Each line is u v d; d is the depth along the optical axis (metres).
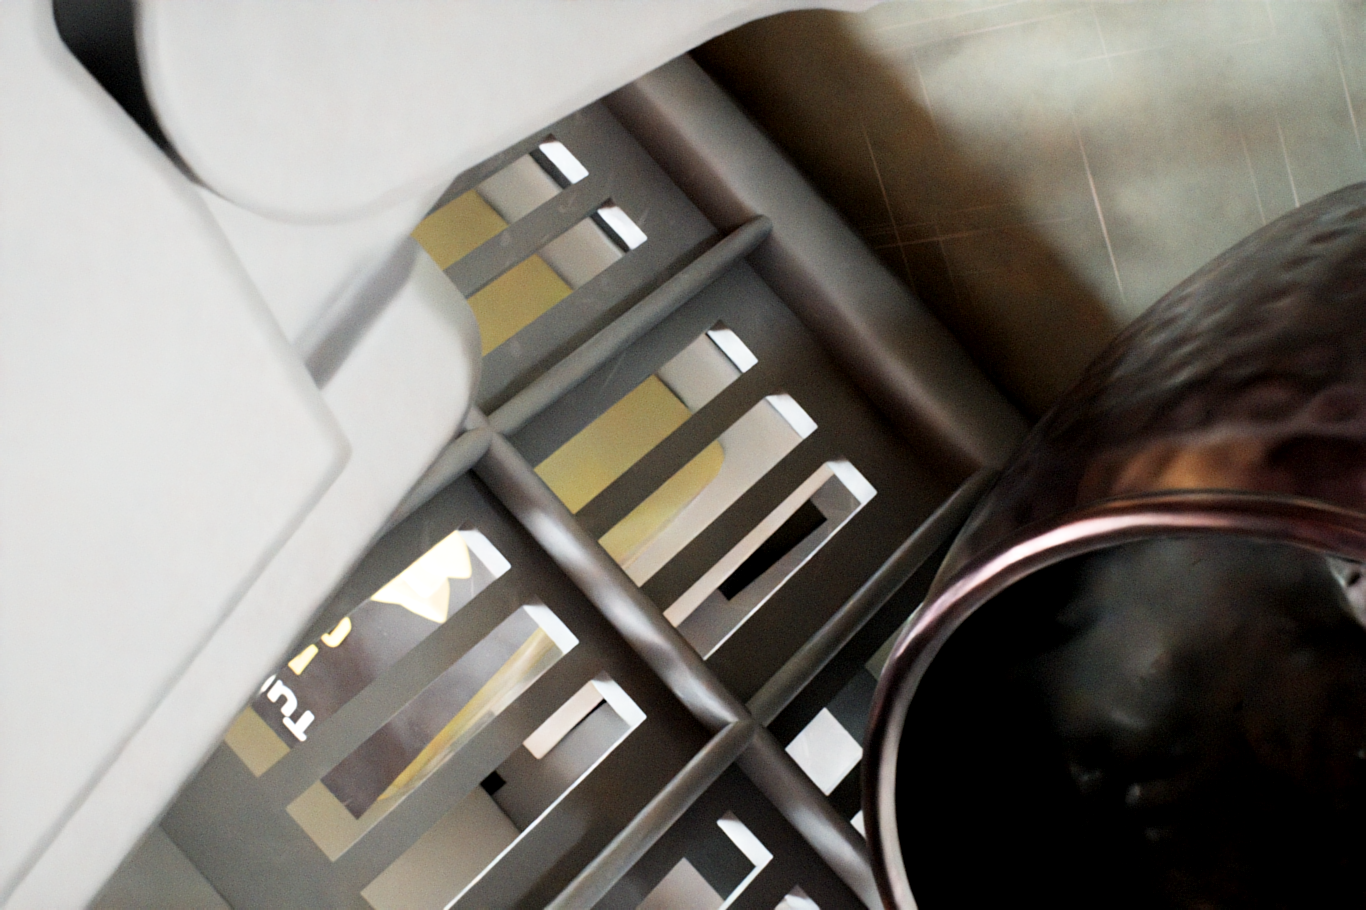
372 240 0.057
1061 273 0.309
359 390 0.058
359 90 0.051
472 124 0.053
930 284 0.322
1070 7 0.290
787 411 0.299
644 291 0.294
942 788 0.242
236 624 0.057
